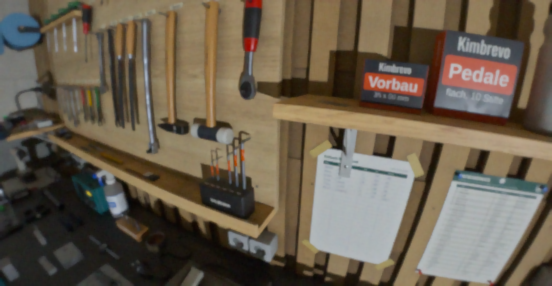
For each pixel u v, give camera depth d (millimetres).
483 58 241
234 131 463
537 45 262
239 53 406
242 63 410
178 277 512
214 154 503
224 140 419
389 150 419
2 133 428
